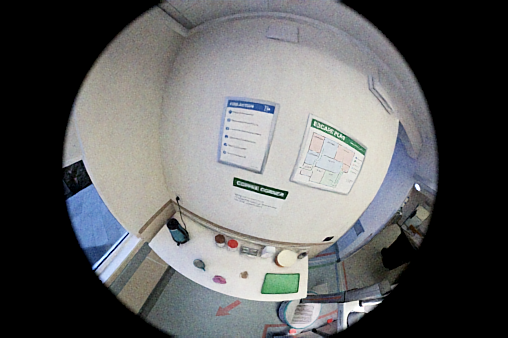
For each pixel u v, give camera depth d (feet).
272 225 2.144
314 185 1.551
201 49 0.895
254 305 1.251
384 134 0.671
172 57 0.875
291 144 1.421
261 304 1.305
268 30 0.513
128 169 1.094
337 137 1.174
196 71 1.171
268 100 1.250
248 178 1.785
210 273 1.401
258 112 1.339
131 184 1.200
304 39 0.514
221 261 1.847
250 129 1.458
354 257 2.403
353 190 1.385
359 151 1.098
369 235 1.712
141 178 1.554
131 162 1.174
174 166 2.140
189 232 2.375
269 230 2.244
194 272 1.257
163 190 2.474
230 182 1.901
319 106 1.095
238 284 1.260
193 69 1.150
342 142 1.172
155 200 2.106
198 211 2.591
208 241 2.331
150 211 1.843
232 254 2.134
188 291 1.230
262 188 1.795
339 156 1.267
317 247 2.351
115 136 0.569
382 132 0.691
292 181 1.613
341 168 1.322
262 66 1.023
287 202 1.810
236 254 2.158
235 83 1.220
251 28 0.558
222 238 2.265
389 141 0.625
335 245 4.205
